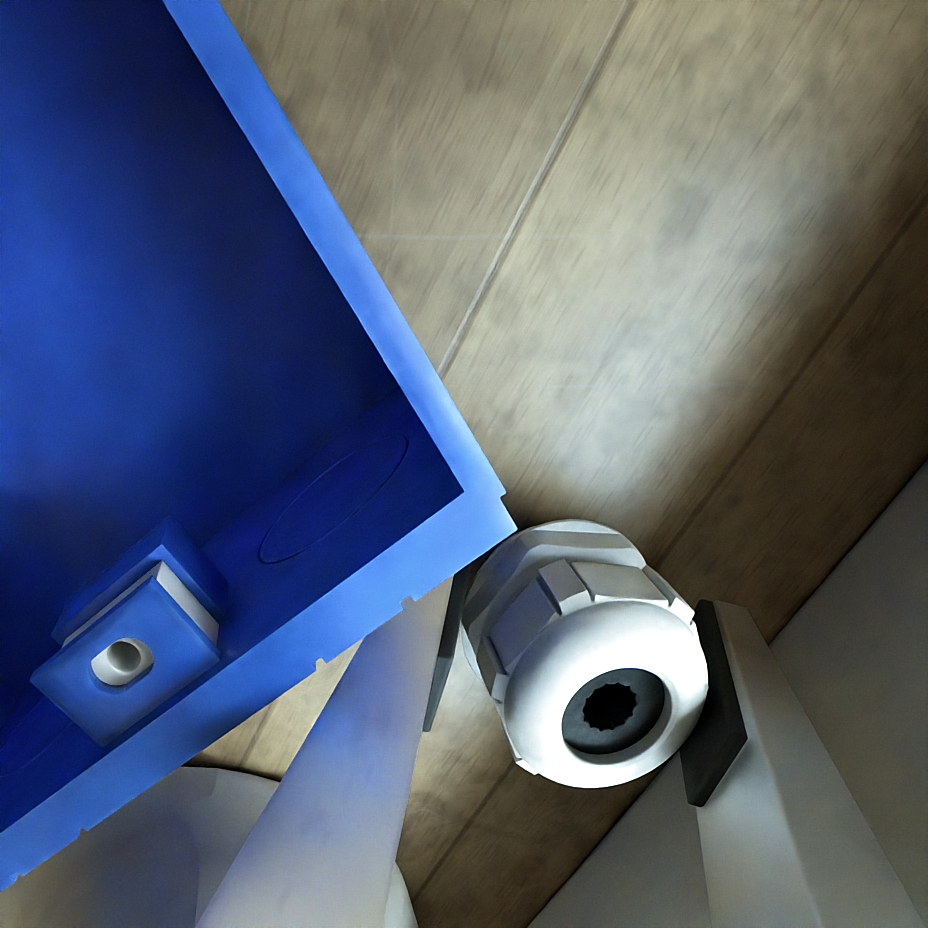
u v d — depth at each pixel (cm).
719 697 10.1
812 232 10.3
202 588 9.0
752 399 11.4
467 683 13.8
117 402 10.8
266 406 10.9
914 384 11.4
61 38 8.7
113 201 9.6
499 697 10.3
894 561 11.8
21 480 11.3
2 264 9.9
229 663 8.2
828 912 7.3
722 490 12.1
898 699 11.0
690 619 9.8
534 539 11.1
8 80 8.9
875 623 11.7
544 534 11.2
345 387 10.8
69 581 12.2
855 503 12.3
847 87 9.5
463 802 15.3
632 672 9.9
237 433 11.1
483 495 7.3
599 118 9.5
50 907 13.2
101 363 10.5
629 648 9.4
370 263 6.2
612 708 10.6
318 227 6.1
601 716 10.5
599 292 10.6
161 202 9.6
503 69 9.2
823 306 10.8
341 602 7.8
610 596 9.6
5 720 12.5
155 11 8.6
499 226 10.1
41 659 12.9
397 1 8.9
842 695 11.8
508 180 9.8
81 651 8.2
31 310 10.1
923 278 10.7
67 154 9.3
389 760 7.6
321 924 6.1
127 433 11.0
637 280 10.5
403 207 9.9
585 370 11.1
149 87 9.0
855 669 11.8
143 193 9.5
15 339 10.3
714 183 10.0
